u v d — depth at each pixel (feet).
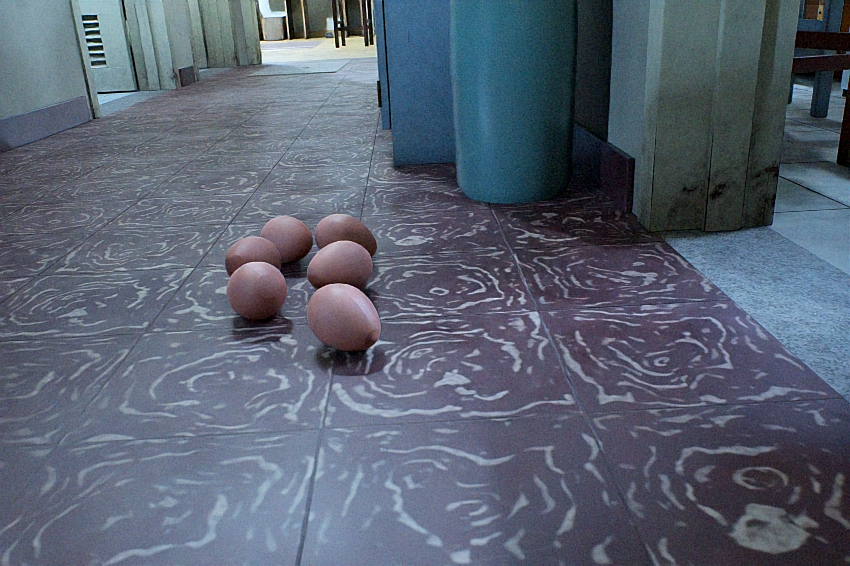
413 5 4.438
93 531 1.490
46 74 6.894
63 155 5.774
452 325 2.362
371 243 2.928
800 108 6.230
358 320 2.114
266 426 1.838
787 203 3.510
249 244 2.643
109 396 2.024
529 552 1.374
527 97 3.520
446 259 2.977
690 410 1.814
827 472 1.557
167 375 2.126
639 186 3.285
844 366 1.985
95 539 1.467
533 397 1.909
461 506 1.509
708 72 2.953
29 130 6.449
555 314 2.405
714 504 1.477
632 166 3.413
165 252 3.247
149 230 3.599
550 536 1.412
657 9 2.929
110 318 2.556
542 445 1.702
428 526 1.456
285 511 1.521
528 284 2.671
